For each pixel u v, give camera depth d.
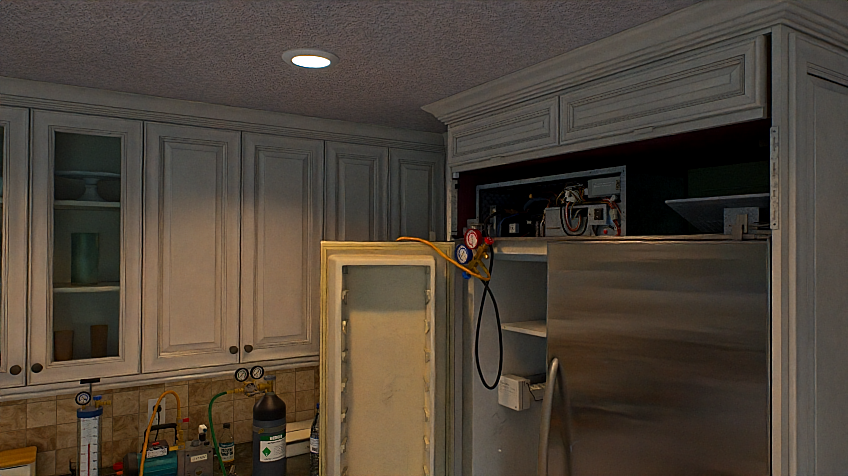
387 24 1.462
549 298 1.816
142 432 2.512
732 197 1.358
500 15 1.401
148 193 2.224
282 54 1.695
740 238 1.330
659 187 1.772
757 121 1.307
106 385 2.146
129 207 2.186
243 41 1.590
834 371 1.339
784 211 1.242
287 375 2.863
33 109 2.023
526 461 2.396
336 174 2.644
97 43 1.613
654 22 1.416
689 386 1.410
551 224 1.950
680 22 1.376
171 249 2.265
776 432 1.237
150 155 2.229
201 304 2.324
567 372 1.749
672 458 1.447
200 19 1.436
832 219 1.338
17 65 1.817
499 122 2.000
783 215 1.240
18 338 2.001
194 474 2.203
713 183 1.775
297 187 2.543
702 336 1.383
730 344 1.325
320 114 2.483
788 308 1.249
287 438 2.659
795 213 1.241
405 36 1.546
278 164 2.497
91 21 1.452
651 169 2.141
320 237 2.602
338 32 1.519
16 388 1.993
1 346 1.980
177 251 2.276
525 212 2.170
